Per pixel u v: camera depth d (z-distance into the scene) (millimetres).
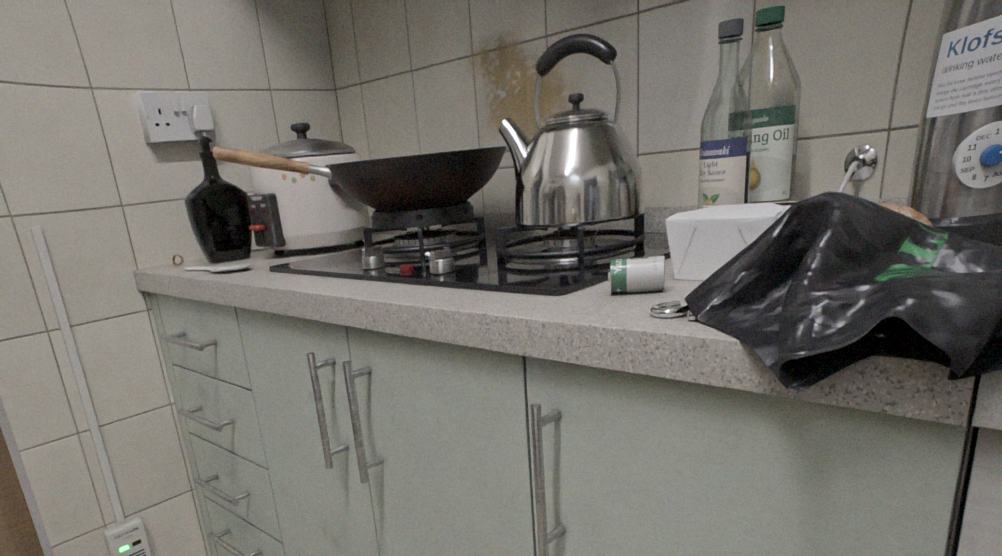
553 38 1248
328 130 1736
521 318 694
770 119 906
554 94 1278
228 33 1516
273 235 1379
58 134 1319
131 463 1520
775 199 936
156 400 1536
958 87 735
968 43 723
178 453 1594
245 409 1298
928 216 781
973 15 718
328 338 1011
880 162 945
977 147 732
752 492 588
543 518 727
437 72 1471
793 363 489
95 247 1395
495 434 805
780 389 525
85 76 1336
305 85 1669
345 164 1111
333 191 1380
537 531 737
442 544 954
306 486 1209
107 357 1447
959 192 755
